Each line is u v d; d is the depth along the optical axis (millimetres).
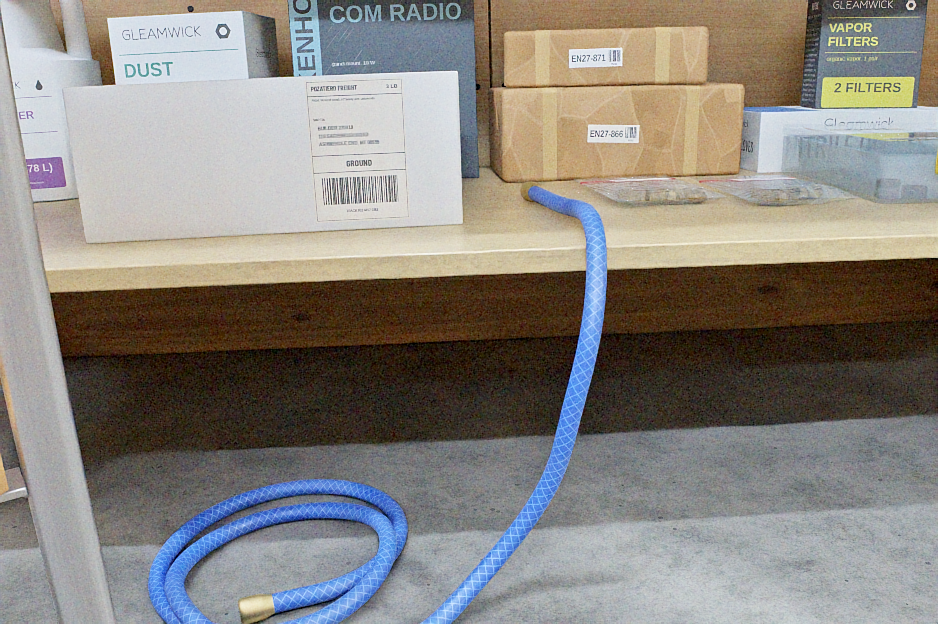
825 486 706
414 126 609
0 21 190
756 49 1022
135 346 1102
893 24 880
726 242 549
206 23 814
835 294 1126
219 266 537
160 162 598
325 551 635
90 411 920
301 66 859
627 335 1126
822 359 1010
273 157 606
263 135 600
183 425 876
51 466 220
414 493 720
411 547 637
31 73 807
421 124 609
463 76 879
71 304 1081
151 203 607
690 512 674
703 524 655
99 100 581
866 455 758
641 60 837
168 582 559
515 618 549
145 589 590
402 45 863
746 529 645
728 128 861
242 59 824
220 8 978
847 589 564
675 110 851
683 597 565
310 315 1101
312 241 590
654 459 768
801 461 752
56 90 821
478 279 1096
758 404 883
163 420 890
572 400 516
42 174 837
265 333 1105
